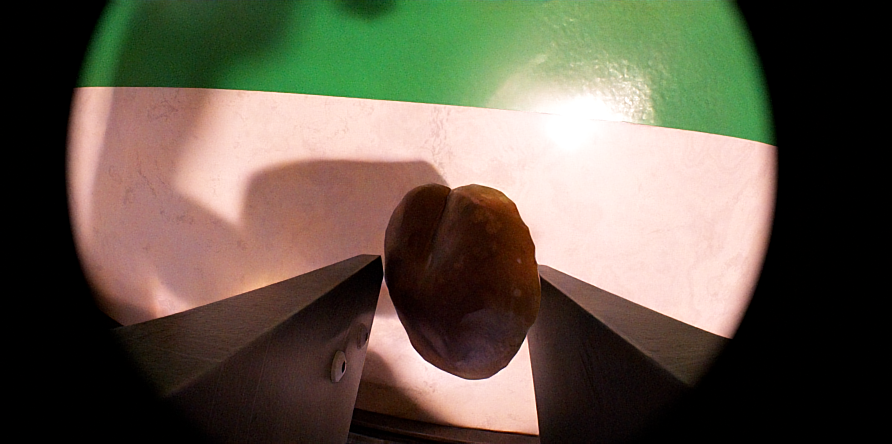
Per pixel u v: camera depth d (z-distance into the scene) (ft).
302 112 0.537
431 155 0.515
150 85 0.574
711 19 0.424
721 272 0.469
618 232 0.488
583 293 0.193
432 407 0.572
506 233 0.227
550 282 0.223
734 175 0.449
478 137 0.501
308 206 0.556
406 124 0.515
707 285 0.475
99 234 0.651
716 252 0.467
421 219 0.292
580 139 0.480
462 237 0.243
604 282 0.500
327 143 0.537
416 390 0.572
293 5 0.514
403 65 0.501
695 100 0.444
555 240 0.503
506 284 0.214
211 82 0.552
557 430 0.173
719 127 0.443
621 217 0.484
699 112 0.445
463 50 0.486
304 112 0.536
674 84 0.447
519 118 0.489
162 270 0.627
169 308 0.638
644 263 0.487
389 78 0.507
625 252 0.490
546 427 0.193
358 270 0.239
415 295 0.260
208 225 0.592
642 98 0.457
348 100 0.523
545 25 0.465
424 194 0.304
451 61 0.490
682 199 0.467
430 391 0.568
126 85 0.583
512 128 0.492
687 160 0.459
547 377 0.206
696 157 0.456
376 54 0.505
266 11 0.522
